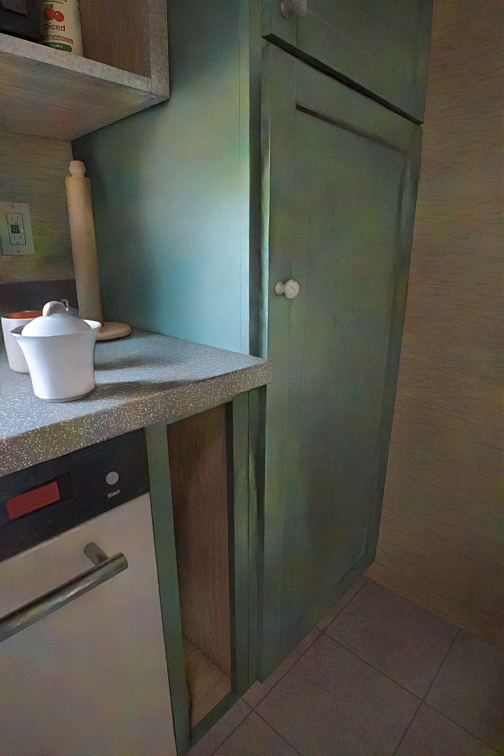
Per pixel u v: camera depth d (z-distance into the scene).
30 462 0.396
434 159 0.965
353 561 1.188
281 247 0.656
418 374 1.114
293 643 1.003
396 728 0.924
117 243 0.886
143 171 0.768
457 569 1.155
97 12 0.725
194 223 0.702
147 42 0.625
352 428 0.985
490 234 0.920
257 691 1.015
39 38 0.521
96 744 0.594
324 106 0.661
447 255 0.995
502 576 1.068
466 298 0.987
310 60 0.628
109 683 0.589
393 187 0.890
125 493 0.536
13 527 0.435
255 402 0.720
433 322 1.056
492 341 0.968
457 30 0.866
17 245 0.897
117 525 0.542
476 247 0.947
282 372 0.728
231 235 0.648
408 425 1.167
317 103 0.647
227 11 0.557
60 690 0.526
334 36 0.643
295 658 1.104
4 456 0.377
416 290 1.068
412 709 0.966
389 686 1.023
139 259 0.841
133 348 0.718
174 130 0.685
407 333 1.111
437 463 1.131
